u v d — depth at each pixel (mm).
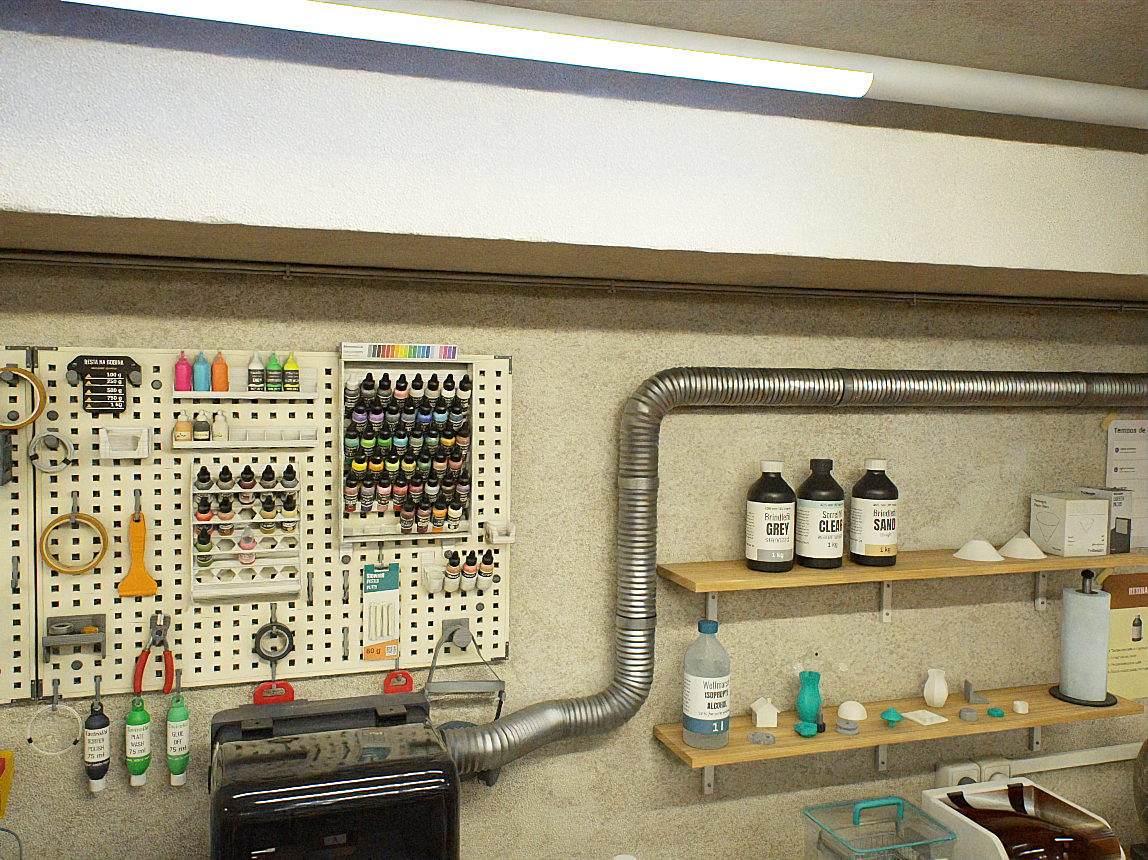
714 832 2065
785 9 1326
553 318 1886
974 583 2242
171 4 1065
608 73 1384
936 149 1564
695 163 1435
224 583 1650
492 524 1845
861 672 2159
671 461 1983
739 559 2046
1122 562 2139
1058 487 2302
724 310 2001
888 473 2150
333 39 1264
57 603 1642
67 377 1586
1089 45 1461
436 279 1802
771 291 2019
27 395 1590
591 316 1910
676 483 1990
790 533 1923
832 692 2138
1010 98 1411
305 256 1610
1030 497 2278
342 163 1277
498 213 1346
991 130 1595
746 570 1935
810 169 1495
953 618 2229
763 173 1471
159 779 1710
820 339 2076
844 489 2117
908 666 2197
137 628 1684
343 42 1268
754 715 2016
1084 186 1661
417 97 1302
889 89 1352
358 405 1701
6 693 1607
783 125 1476
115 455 1591
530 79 1349
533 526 1898
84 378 1603
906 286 1990
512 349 1864
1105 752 2373
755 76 1290
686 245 1438
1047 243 1645
